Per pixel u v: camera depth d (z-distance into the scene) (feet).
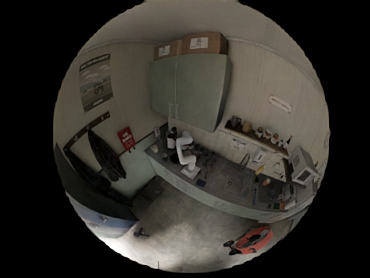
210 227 3.061
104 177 2.029
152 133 4.254
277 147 1.973
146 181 4.929
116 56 1.218
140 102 3.019
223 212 3.875
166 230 2.747
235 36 1.218
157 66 2.308
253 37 0.839
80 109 0.900
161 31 1.252
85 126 1.208
